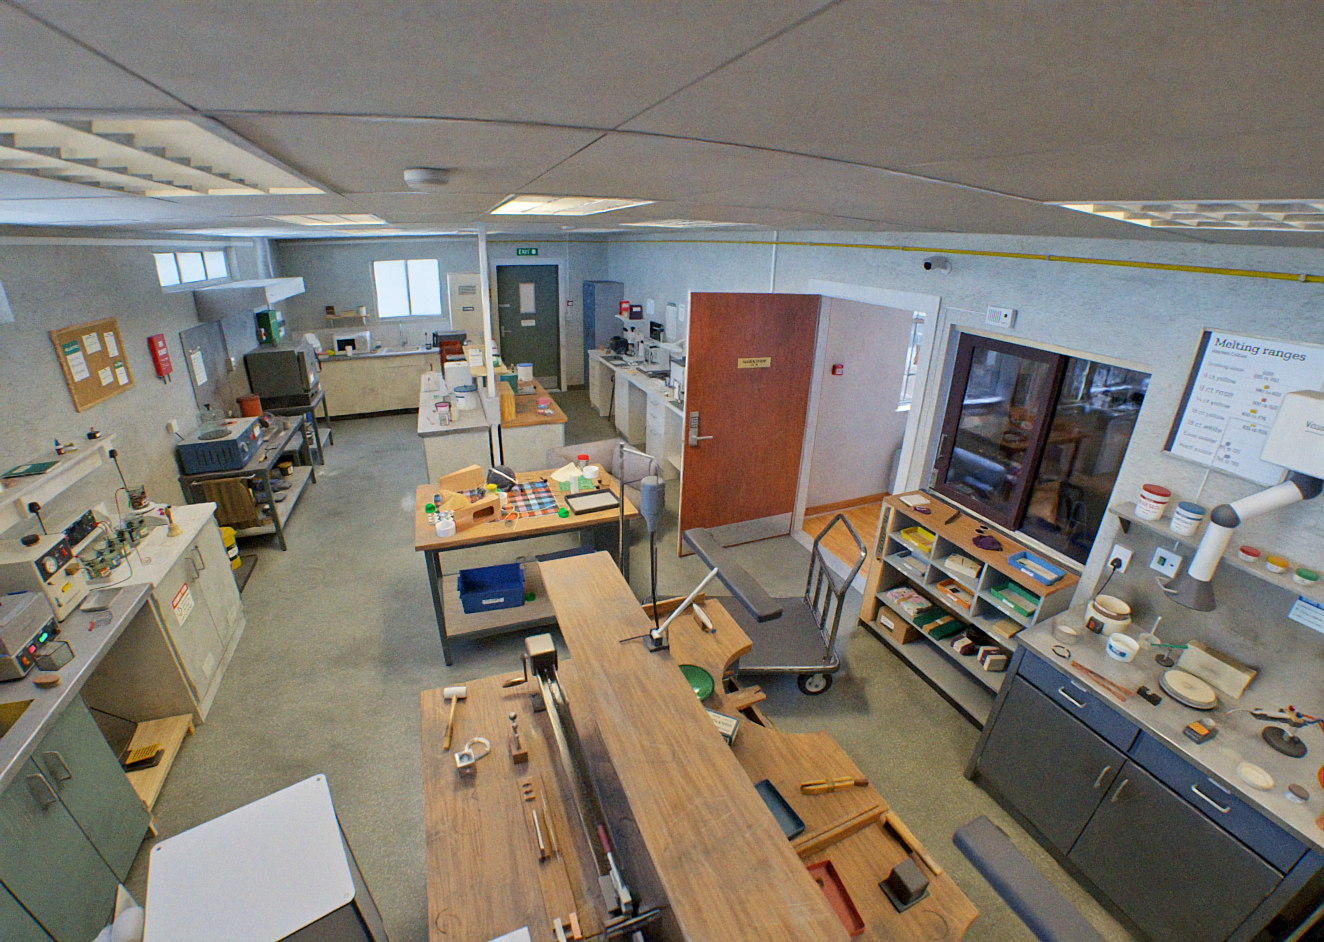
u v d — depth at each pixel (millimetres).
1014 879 696
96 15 349
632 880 1172
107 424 2871
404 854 2033
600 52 489
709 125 791
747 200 1953
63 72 454
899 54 449
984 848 743
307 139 846
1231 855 1415
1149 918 1643
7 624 1591
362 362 7149
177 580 2488
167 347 3669
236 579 3684
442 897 1234
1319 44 315
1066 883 1925
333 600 3599
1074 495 2464
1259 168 663
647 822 1008
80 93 520
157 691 2389
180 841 1222
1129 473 2123
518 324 8525
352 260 7120
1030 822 2125
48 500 2144
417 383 7544
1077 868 1925
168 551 2459
